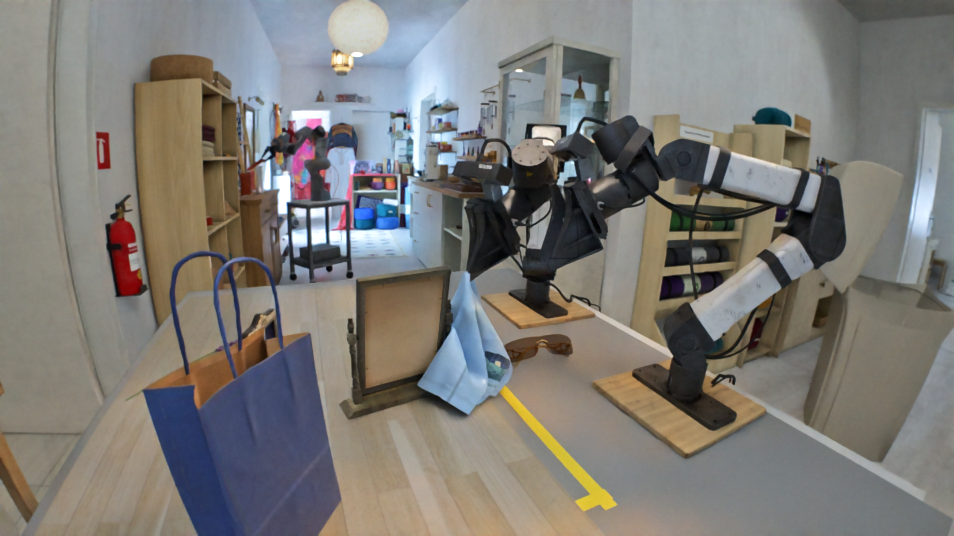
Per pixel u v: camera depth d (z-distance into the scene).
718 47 2.004
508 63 2.181
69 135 1.013
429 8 4.140
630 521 0.394
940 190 4.373
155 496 0.355
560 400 0.645
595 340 0.880
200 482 0.266
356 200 6.527
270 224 2.909
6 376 1.059
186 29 1.922
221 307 0.944
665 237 1.942
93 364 1.249
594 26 2.047
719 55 2.021
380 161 7.856
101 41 1.057
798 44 2.290
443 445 0.524
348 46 3.071
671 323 0.606
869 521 0.325
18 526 0.735
